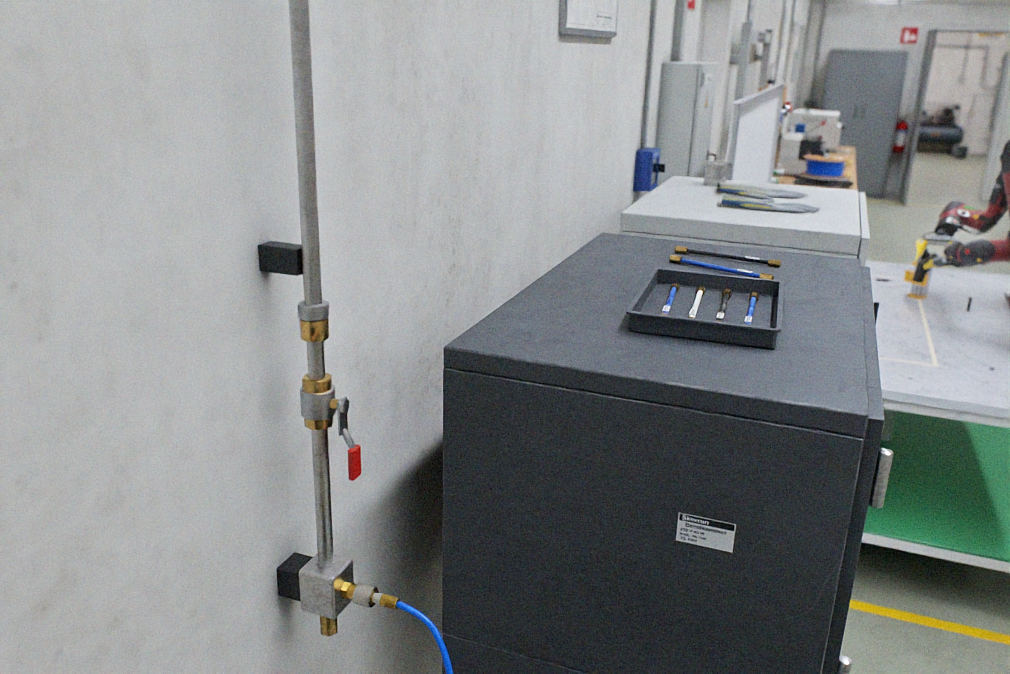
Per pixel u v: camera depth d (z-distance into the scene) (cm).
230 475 94.7
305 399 96.5
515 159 165.1
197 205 83.5
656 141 290.3
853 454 96.2
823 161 580.1
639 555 110.0
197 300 85.5
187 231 82.7
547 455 110.5
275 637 108.2
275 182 94.7
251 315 94.1
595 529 111.2
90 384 74.1
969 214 361.9
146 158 76.4
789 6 779.3
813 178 583.6
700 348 113.3
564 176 197.1
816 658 105.4
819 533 100.4
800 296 138.7
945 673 257.9
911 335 326.8
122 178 74.2
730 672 110.4
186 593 90.4
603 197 234.2
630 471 106.9
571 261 156.6
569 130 195.6
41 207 66.9
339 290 110.8
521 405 109.6
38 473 70.3
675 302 132.0
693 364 107.5
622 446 106.2
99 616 79.1
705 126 301.5
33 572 71.3
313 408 96.5
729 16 418.9
